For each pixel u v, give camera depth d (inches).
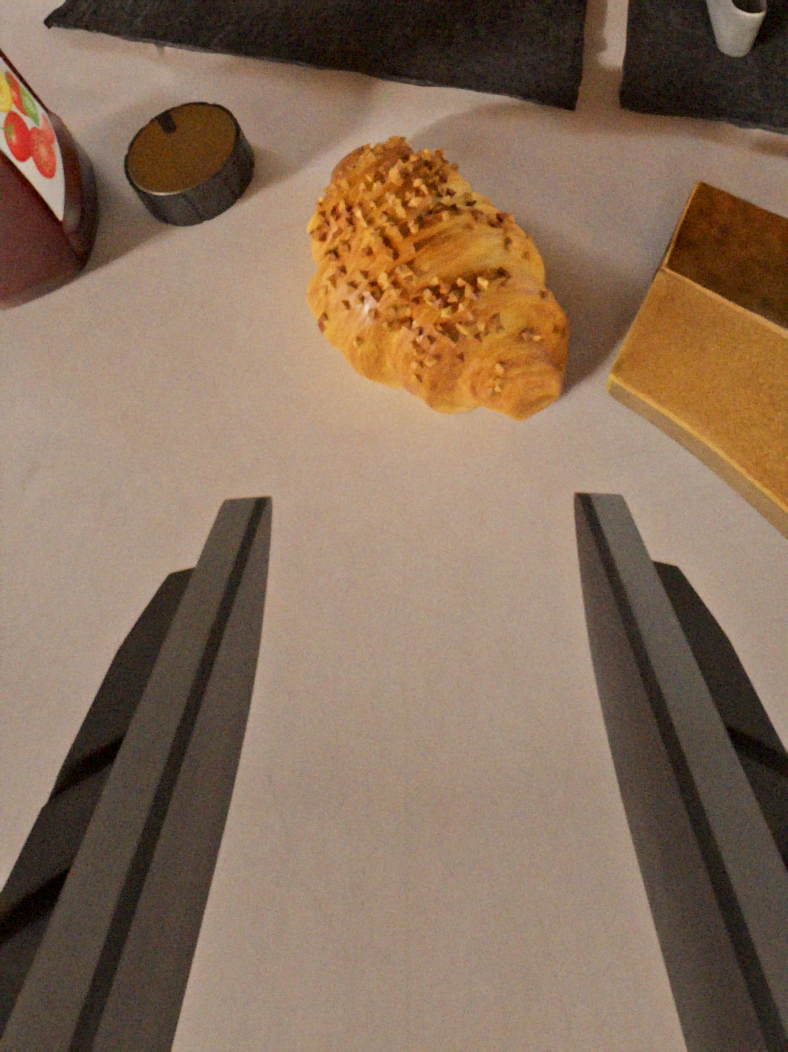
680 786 2.70
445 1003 6.13
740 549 7.01
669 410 7.13
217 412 8.22
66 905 2.64
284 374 8.52
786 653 6.72
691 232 8.72
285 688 6.71
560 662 6.60
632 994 6.11
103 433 8.20
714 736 2.81
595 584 3.35
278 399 8.28
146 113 12.35
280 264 9.74
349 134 11.51
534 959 6.15
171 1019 3.15
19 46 14.23
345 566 7.04
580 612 6.75
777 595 6.88
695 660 2.95
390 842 6.33
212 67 13.16
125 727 3.01
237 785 6.56
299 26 13.49
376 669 6.66
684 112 10.99
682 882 2.88
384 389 8.27
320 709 6.62
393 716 6.54
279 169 11.07
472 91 12.01
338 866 6.33
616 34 12.83
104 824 2.71
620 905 6.20
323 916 6.28
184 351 8.85
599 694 3.57
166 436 8.07
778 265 8.24
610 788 6.36
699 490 7.26
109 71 13.34
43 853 2.88
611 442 7.59
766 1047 2.49
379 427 7.93
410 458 7.65
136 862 2.64
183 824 2.88
